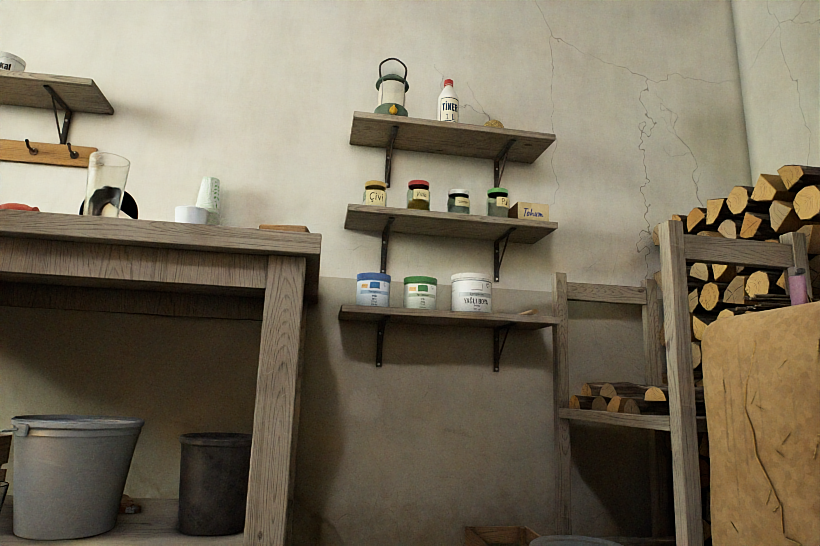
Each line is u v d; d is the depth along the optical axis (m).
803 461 0.823
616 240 2.053
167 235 1.079
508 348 1.896
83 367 1.656
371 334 1.826
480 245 1.956
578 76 2.175
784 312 0.894
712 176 2.187
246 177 1.863
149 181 1.804
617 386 1.543
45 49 1.835
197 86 1.899
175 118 1.863
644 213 2.098
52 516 1.073
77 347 1.664
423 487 1.753
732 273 1.674
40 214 1.046
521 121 2.088
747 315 0.981
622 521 1.839
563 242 2.014
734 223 1.628
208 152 1.858
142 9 1.923
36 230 1.038
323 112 1.959
